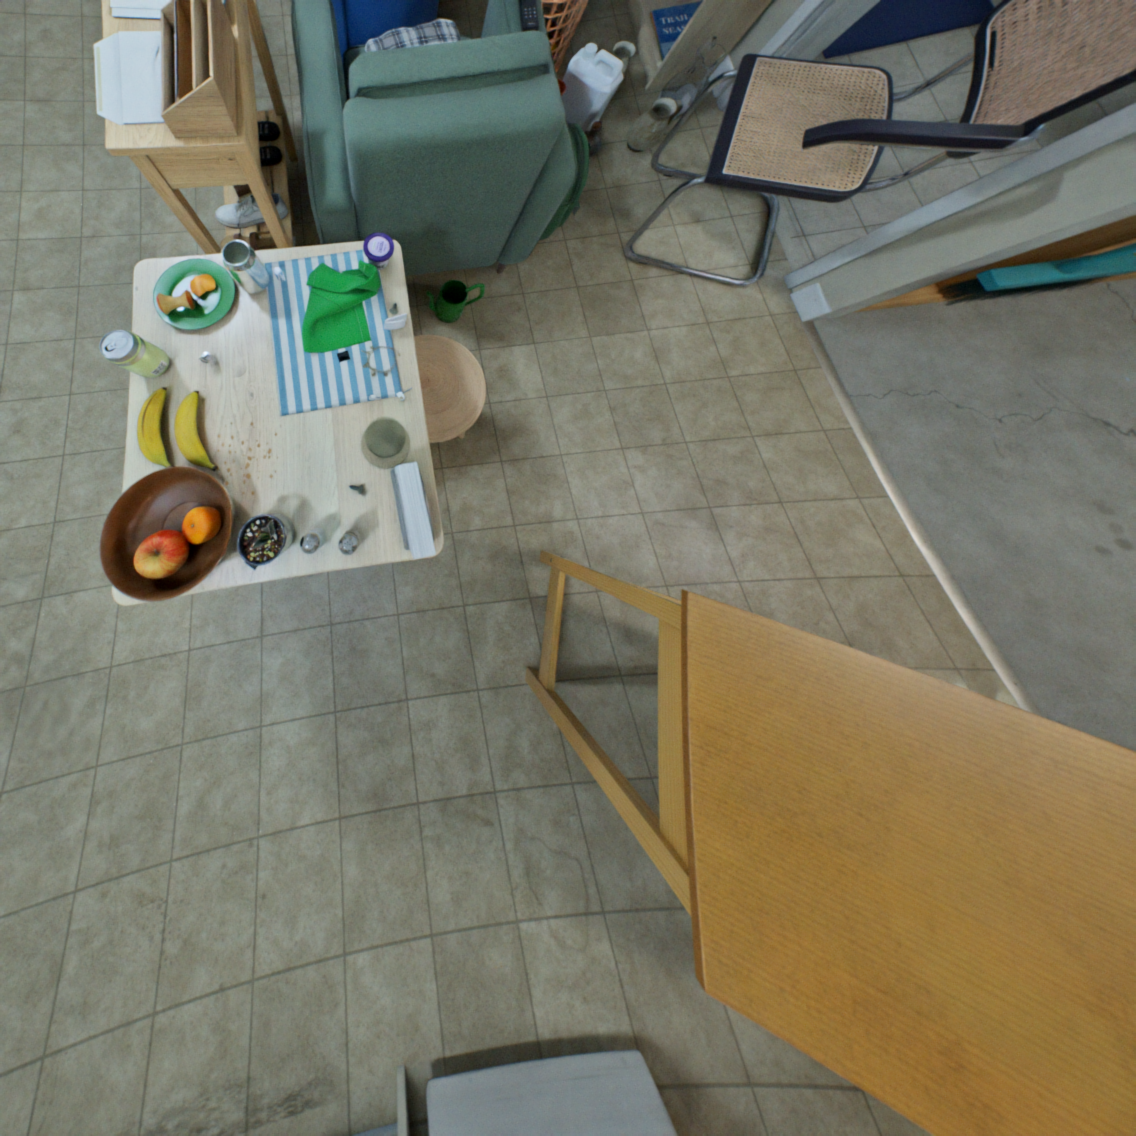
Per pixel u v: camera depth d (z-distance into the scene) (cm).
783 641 73.9
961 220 132.9
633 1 209.1
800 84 141.7
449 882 124.1
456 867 124.8
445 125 98.6
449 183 112.7
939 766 70.5
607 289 173.6
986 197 128.1
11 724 133.5
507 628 139.3
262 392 84.7
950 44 202.6
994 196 127.9
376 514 78.3
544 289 173.6
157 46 100.0
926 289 168.8
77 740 132.1
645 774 130.6
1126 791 70.9
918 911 66.6
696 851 66.9
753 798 68.6
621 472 153.3
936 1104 62.9
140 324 88.6
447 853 125.4
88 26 207.5
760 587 144.0
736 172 134.1
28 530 147.3
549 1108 108.1
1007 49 123.5
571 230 181.3
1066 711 138.4
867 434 157.7
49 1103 116.8
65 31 206.3
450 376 115.3
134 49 99.6
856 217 181.7
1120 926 67.5
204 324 87.3
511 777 129.6
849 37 204.5
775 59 144.6
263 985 119.8
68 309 169.5
